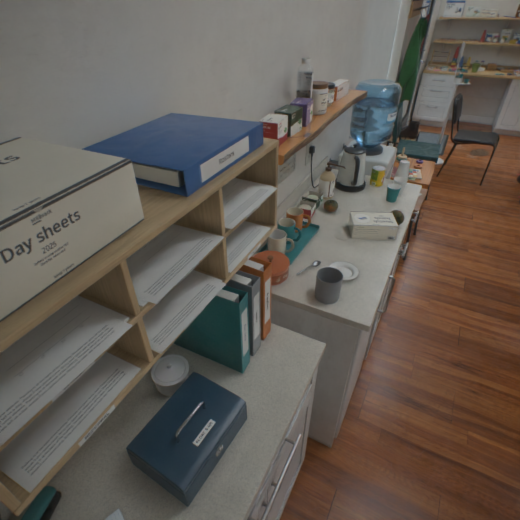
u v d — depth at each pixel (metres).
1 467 0.503
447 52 5.548
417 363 2.213
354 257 1.582
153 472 0.835
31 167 0.498
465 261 3.014
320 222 1.819
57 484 0.874
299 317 1.407
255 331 1.115
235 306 0.951
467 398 2.023
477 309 2.571
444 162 4.214
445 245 3.202
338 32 1.892
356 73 2.409
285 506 1.616
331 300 1.339
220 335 1.058
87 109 0.731
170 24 0.863
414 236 3.322
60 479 0.883
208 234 0.748
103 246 0.513
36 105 0.640
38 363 0.495
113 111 0.787
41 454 0.516
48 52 0.634
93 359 0.497
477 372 2.156
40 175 0.477
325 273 1.379
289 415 1.006
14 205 0.411
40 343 0.524
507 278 2.834
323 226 1.788
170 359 1.086
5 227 0.381
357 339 1.372
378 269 1.513
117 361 0.642
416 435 1.861
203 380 0.993
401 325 2.461
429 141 5.287
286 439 1.069
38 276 0.431
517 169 4.471
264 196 0.871
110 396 0.588
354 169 2.014
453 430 1.879
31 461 0.508
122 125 0.819
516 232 3.351
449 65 5.709
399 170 2.070
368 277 1.473
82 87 0.708
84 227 0.474
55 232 0.437
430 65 5.695
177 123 0.838
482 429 1.881
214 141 0.722
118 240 0.532
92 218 0.482
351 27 2.057
